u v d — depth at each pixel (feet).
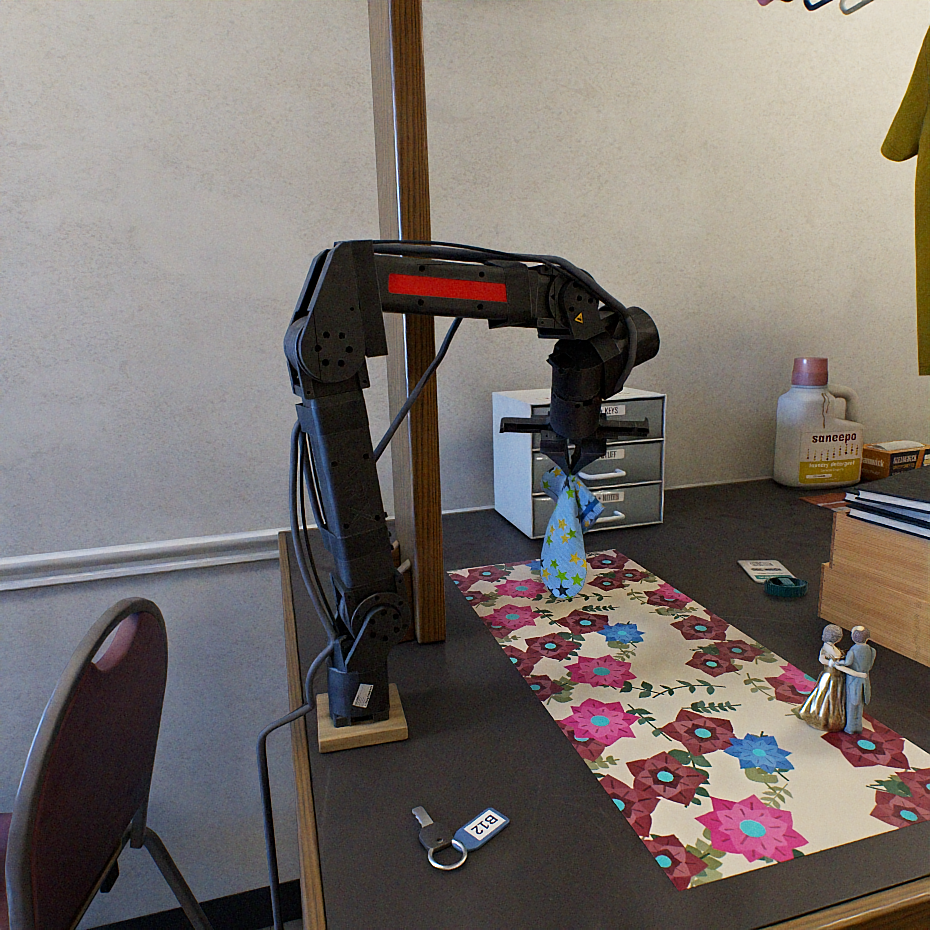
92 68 3.762
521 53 4.373
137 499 4.245
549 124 4.508
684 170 4.830
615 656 2.710
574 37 4.446
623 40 4.537
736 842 1.751
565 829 1.815
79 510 4.166
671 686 2.483
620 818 1.848
